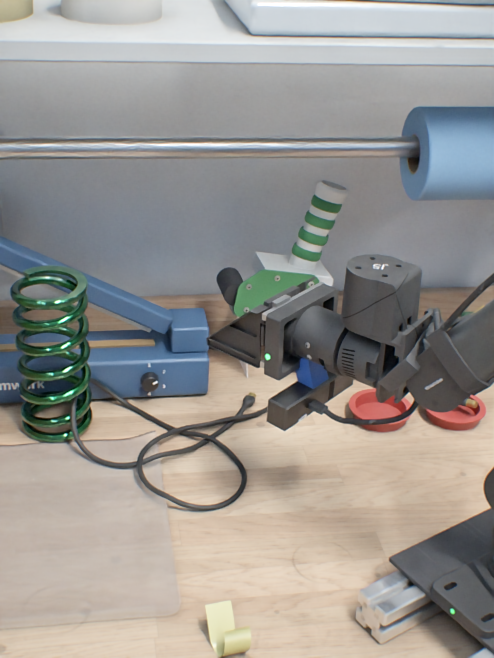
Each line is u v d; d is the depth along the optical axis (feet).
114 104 4.093
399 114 4.325
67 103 4.059
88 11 3.166
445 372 2.893
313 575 3.290
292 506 3.606
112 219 4.350
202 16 3.384
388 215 4.568
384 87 4.251
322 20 3.143
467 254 4.746
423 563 3.145
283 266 4.188
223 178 4.340
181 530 3.457
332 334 3.096
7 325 4.448
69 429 3.894
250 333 3.260
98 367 4.058
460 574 3.062
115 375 4.091
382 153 3.643
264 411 4.129
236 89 4.147
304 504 3.620
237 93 4.157
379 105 4.289
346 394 4.309
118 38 3.017
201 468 3.781
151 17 3.243
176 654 2.958
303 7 3.114
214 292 4.621
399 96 4.283
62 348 3.642
